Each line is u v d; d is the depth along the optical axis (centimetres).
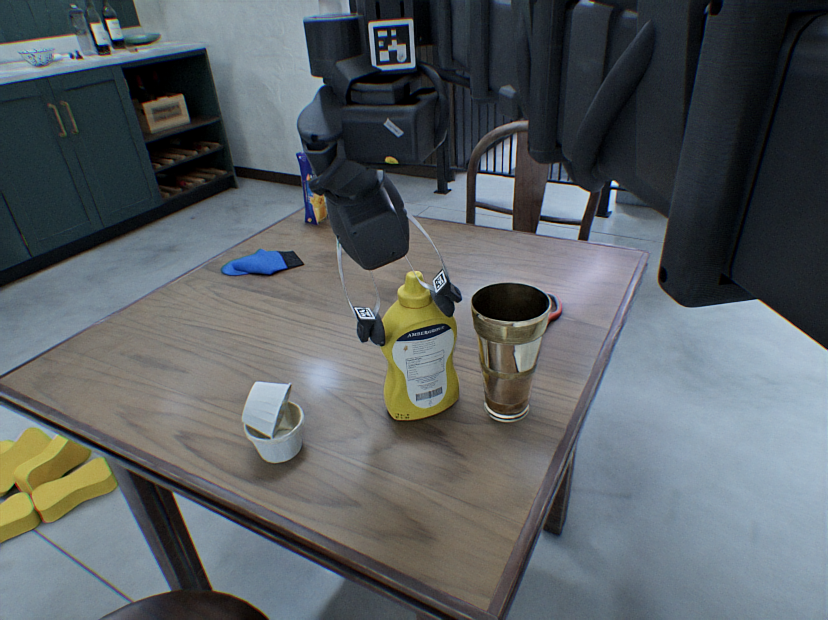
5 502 153.2
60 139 280.0
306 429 69.9
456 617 49.6
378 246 44.9
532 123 18.5
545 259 105.5
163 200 339.9
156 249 306.5
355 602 128.6
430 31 40.6
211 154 383.2
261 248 117.4
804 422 168.3
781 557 131.9
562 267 102.4
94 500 158.7
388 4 36.3
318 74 39.0
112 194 310.3
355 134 36.9
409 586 51.4
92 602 132.4
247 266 107.1
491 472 62.3
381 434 68.4
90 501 158.5
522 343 61.1
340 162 38.4
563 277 99.2
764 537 136.6
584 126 14.1
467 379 76.5
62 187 286.7
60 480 158.9
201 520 150.7
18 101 261.2
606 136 14.9
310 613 127.0
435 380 68.1
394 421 70.2
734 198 9.8
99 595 133.8
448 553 54.1
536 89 17.7
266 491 61.9
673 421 171.9
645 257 103.8
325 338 87.1
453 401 71.5
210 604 81.7
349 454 65.9
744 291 10.9
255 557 140.1
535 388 74.0
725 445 162.4
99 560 142.0
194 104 367.9
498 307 68.0
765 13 8.3
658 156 12.4
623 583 128.7
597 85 14.7
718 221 10.0
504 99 22.9
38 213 279.7
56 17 318.2
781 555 132.3
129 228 330.3
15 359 222.4
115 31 326.6
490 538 55.2
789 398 177.5
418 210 332.9
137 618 80.7
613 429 170.5
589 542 138.2
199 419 72.7
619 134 14.2
